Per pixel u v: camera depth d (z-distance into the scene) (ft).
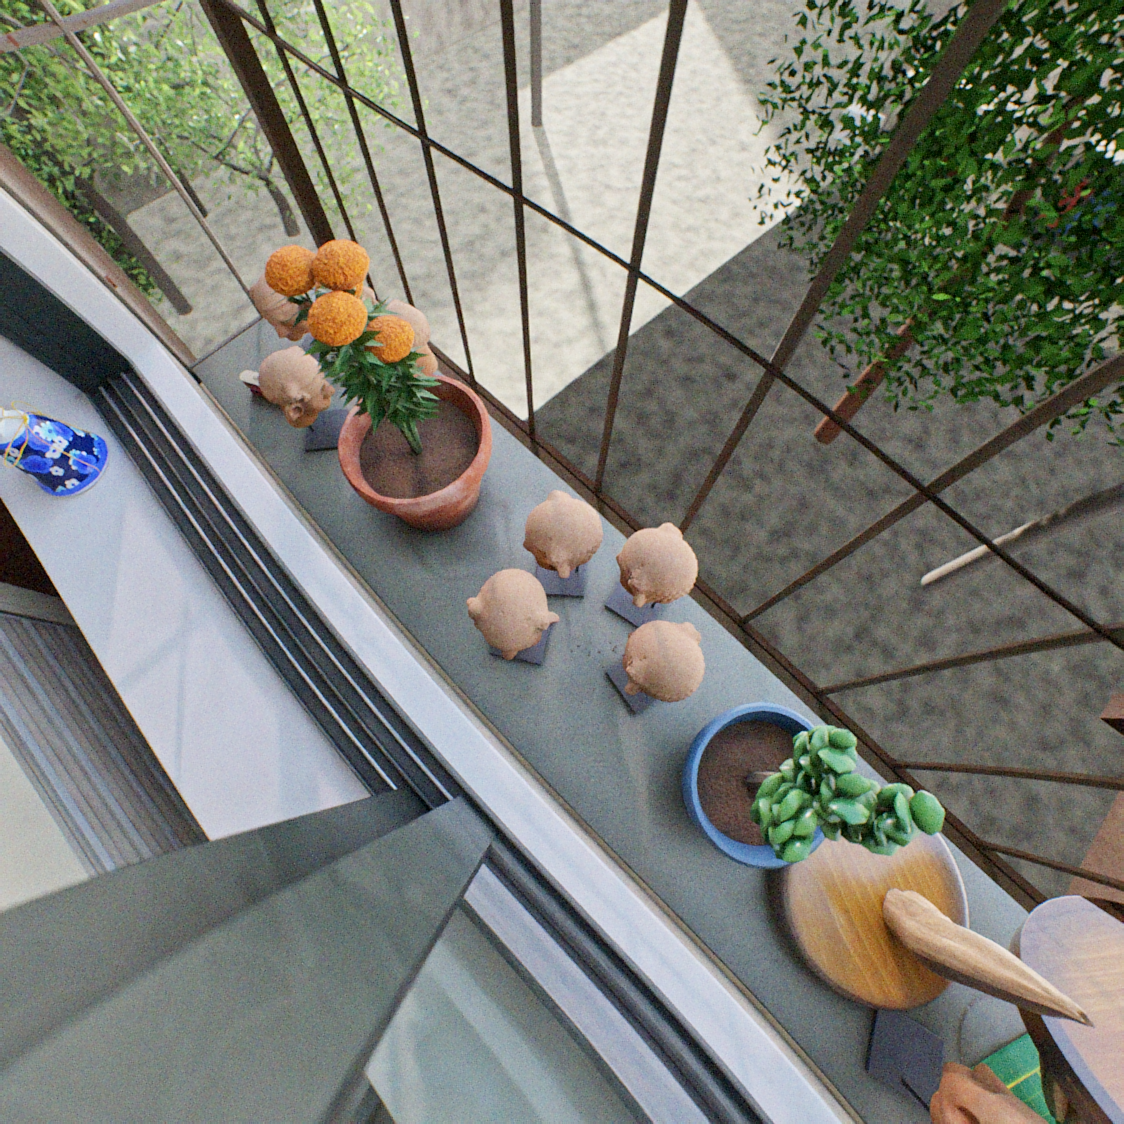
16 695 1.657
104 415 1.725
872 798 0.988
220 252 2.014
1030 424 0.659
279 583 1.521
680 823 1.623
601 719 1.740
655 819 1.629
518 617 1.400
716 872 1.570
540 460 2.077
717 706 1.752
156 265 30.537
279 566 1.509
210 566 1.539
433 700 1.445
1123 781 0.974
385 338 1.105
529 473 2.057
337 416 2.138
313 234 2.268
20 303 1.462
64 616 2.188
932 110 0.528
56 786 1.483
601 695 1.768
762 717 1.445
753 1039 1.157
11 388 1.659
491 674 1.793
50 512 1.650
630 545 1.509
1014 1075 1.383
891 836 0.924
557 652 1.819
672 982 1.200
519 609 1.402
